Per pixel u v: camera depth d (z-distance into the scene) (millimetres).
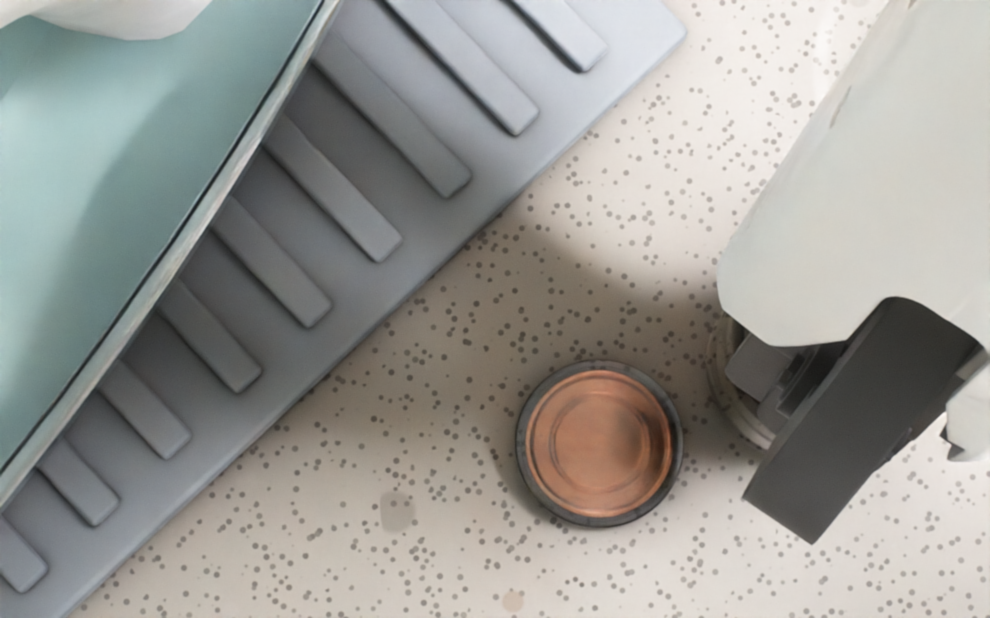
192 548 460
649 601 459
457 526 461
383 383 465
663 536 461
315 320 459
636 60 470
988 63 233
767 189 302
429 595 459
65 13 366
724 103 474
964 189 247
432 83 469
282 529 461
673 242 470
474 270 468
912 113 246
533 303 468
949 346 282
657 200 471
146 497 456
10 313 405
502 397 465
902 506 462
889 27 256
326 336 461
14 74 388
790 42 476
